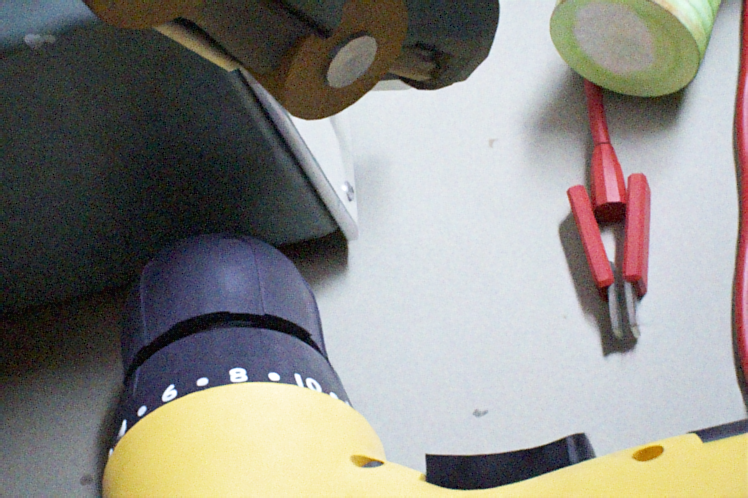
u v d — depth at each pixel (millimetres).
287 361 298
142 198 337
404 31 140
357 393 343
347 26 134
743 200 335
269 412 282
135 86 307
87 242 348
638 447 265
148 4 114
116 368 365
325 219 349
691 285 332
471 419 331
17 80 302
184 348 301
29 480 356
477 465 283
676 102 357
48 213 338
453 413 333
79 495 350
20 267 354
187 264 320
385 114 380
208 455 274
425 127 375
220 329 304
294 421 282
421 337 345
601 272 330
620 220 345
